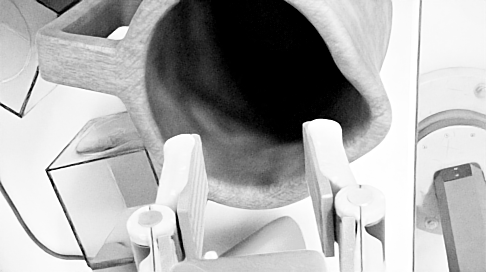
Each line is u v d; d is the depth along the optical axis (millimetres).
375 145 261
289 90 404
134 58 275
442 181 1278
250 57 427
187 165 220
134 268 497
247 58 425
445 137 1286
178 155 226
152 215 198
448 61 1334
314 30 421
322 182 204
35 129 511
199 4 400
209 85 379
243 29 430
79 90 488
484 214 1145
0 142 523
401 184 468
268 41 431
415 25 418
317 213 212
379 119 256
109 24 345
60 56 285
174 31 348
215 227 517
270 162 310
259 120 367
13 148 523
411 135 450
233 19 428
